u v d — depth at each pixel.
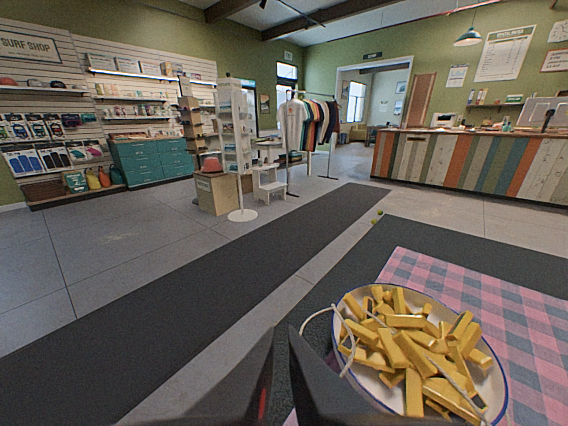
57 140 3.173
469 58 4.397
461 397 0.232
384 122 11.198
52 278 1.683
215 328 1.264
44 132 2.959
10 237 2.289
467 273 0.506
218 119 2.173
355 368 0.305
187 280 1.643
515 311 0.405
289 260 1.859
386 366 0.281
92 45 3.180
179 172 4.204
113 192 3.585
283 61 6.128
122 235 2.303
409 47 4.954
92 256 1.953
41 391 0.971
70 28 2.983
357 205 2.989
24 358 1.108
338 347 0.289
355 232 2.302
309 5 4.112
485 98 4.440
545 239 2.121
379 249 0.605
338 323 0.364
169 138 3.884
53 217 2.755
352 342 0.288
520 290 0.454
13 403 0.928
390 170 4.027
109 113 3.537
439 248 0.605
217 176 2.560
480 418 0.220
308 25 4.105
